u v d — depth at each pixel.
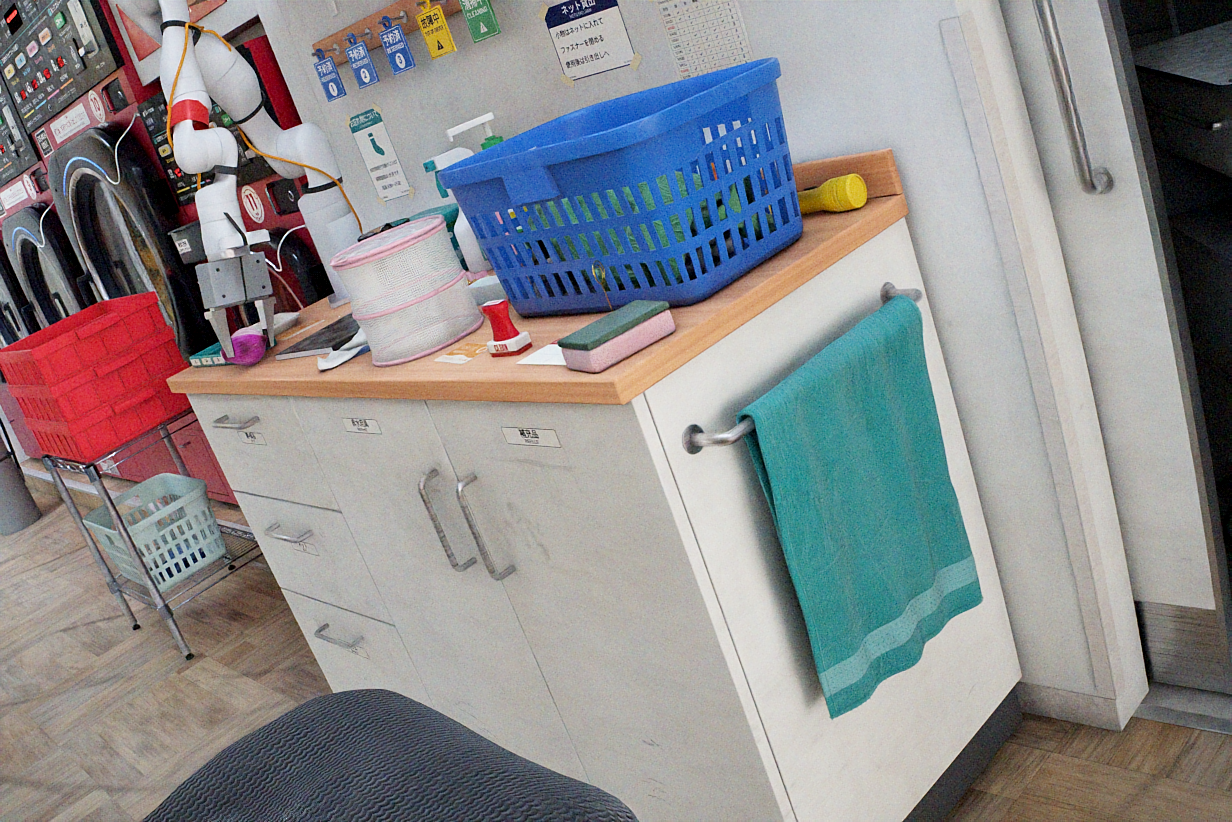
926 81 1.414
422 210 2.340
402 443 1.644
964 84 1.375
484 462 1.503
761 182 1.493
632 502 1.309
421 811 0.502
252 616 3.290
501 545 1.577
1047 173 1.476
